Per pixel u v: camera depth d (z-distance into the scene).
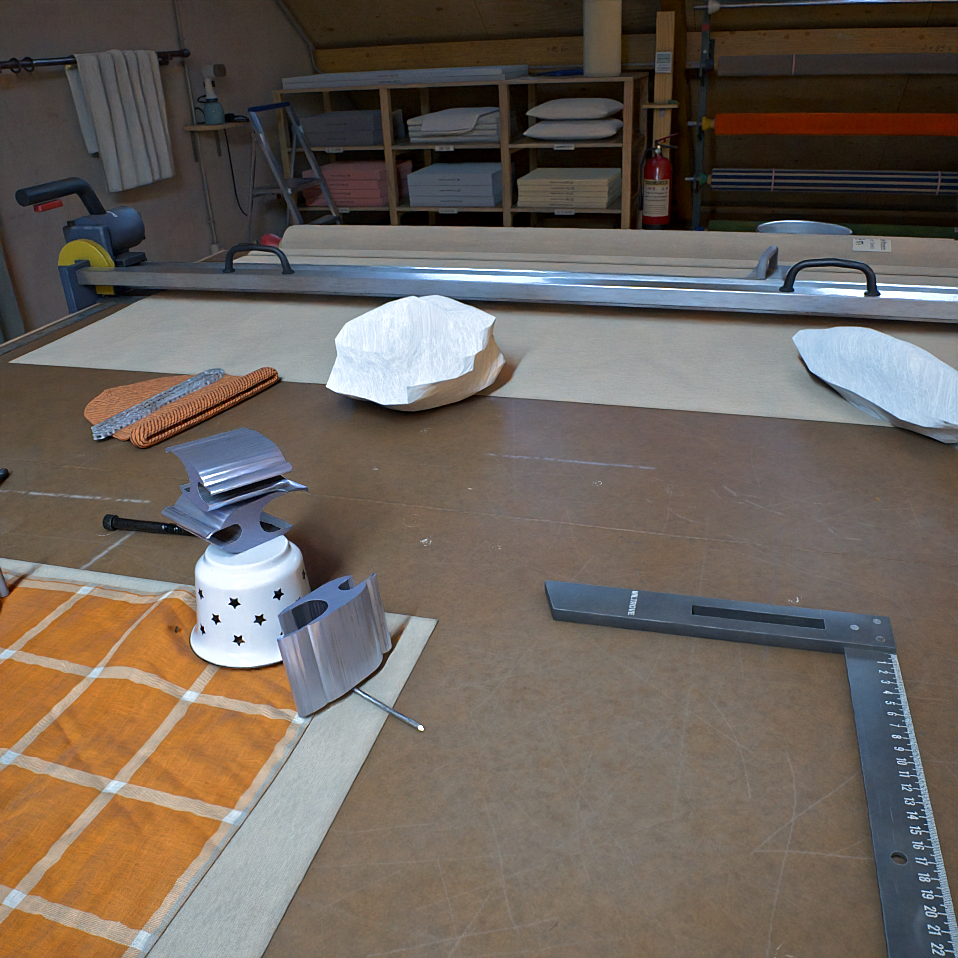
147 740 0.534
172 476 0.874
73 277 1.465
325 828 0.469
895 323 1.206
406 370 0.932
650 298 1.198
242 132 4.768
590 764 0.505
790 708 0.538
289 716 0.549
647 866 0.440
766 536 0.721
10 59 3.106
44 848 0.461
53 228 3.531
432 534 0.749
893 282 1.406
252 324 1.341
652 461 0.856
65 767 0.515
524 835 0.461
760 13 4.548
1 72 3.035
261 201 5.029
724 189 4.479
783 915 0.410
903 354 0.871
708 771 0.495
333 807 0.482
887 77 4.902
